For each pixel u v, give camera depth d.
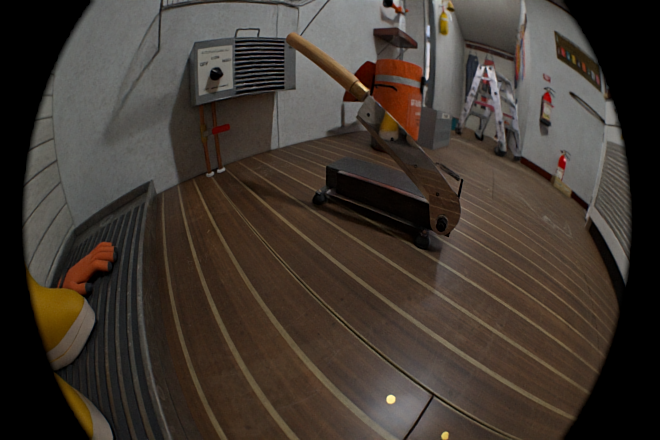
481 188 0.599
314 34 0.710
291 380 0.174
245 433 0.117
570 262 0.242
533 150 1.148
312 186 0.536
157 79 0.375
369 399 0.156
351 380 0.175
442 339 0.202
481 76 1.213
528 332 0.164
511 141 2.150
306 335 0.220
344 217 0.421
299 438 0.122
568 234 0.354
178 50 0.380
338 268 0.309
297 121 0.865
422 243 0.339
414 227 0.366
